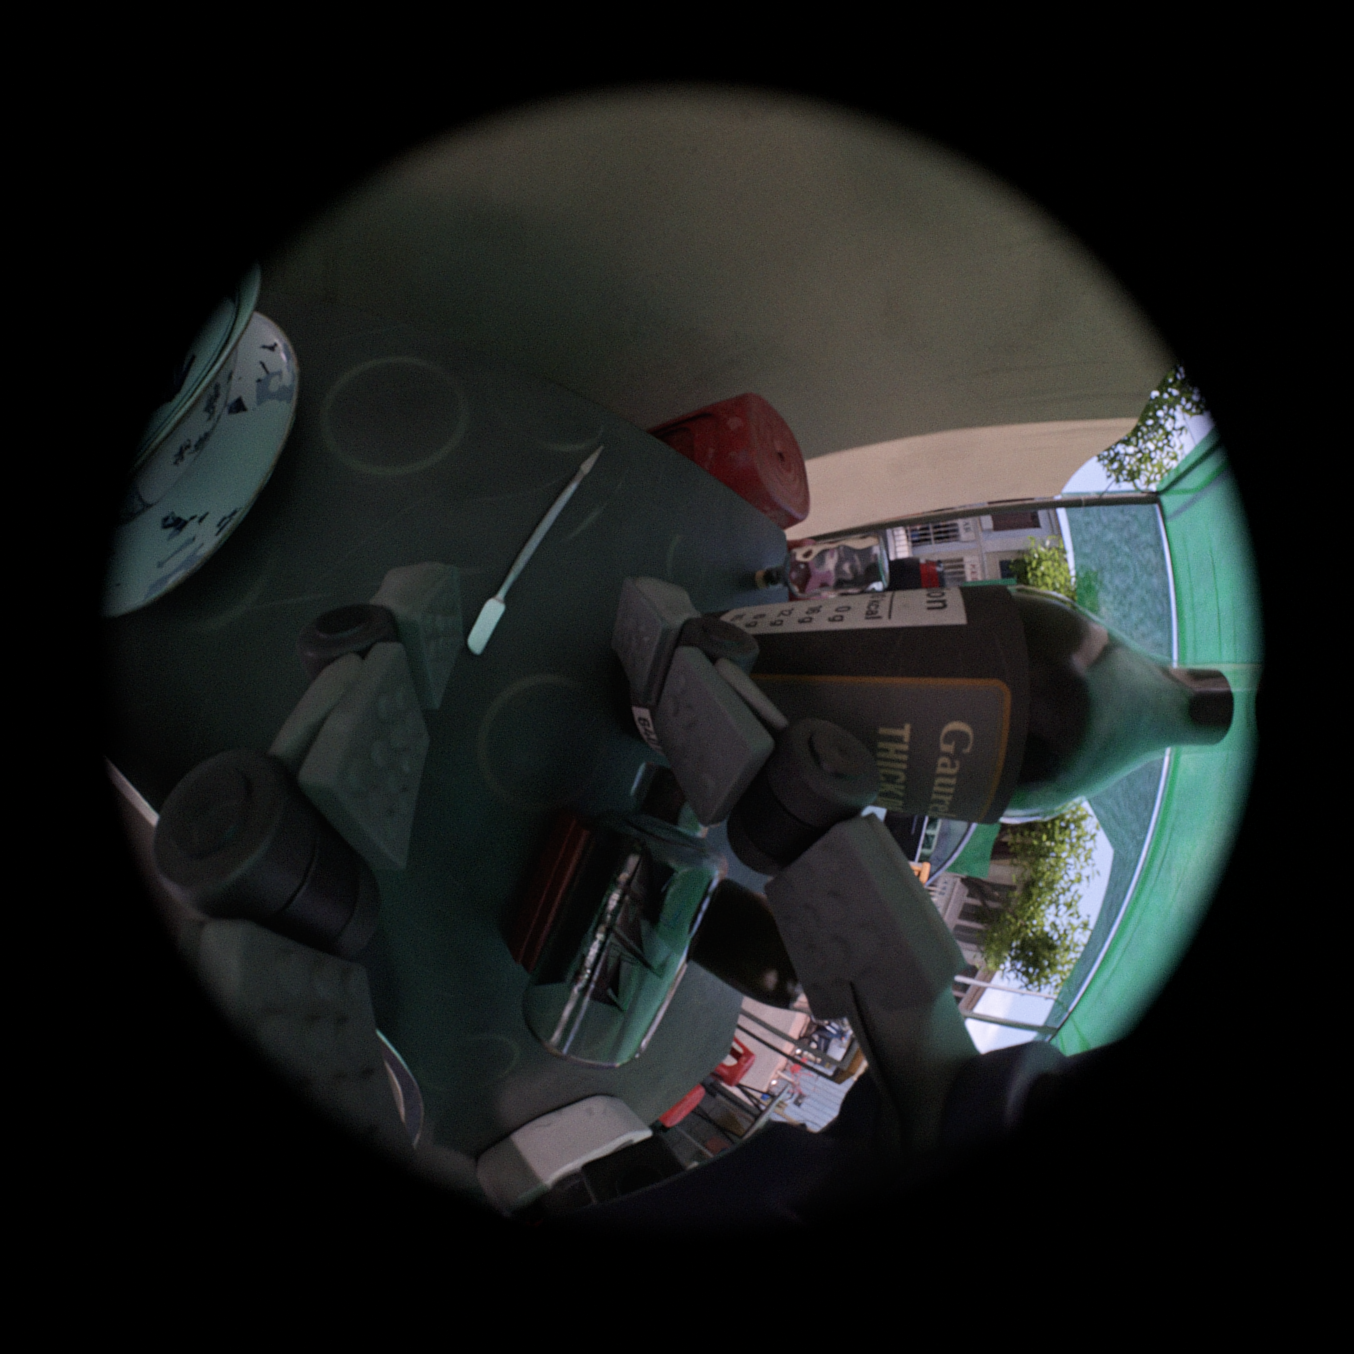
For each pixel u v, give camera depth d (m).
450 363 0.081
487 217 0.164
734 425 0.469
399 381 0.069
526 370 0.107
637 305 0.415
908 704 0.061
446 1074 0.056
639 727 0.135
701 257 0.302
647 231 0.251
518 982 0.100
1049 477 0.591
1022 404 0.404
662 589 0.059
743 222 0.224
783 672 0.086
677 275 0.344
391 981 0.060
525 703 0.120
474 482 0.100
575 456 0.132
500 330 0.426
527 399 0.110
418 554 0.088
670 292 0.384
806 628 0.088
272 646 0.051
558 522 0.128
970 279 0.190
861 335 0.413
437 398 0.082
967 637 0.055
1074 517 0.644
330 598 0.066
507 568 0.113
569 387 0.650
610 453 0.146
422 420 0.080
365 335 0.051
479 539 0.104
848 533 1.425
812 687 0.079
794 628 0.091
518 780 0.116
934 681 0.057
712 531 0.207
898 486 0.958
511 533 0.113
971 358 0.366
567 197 0.169
